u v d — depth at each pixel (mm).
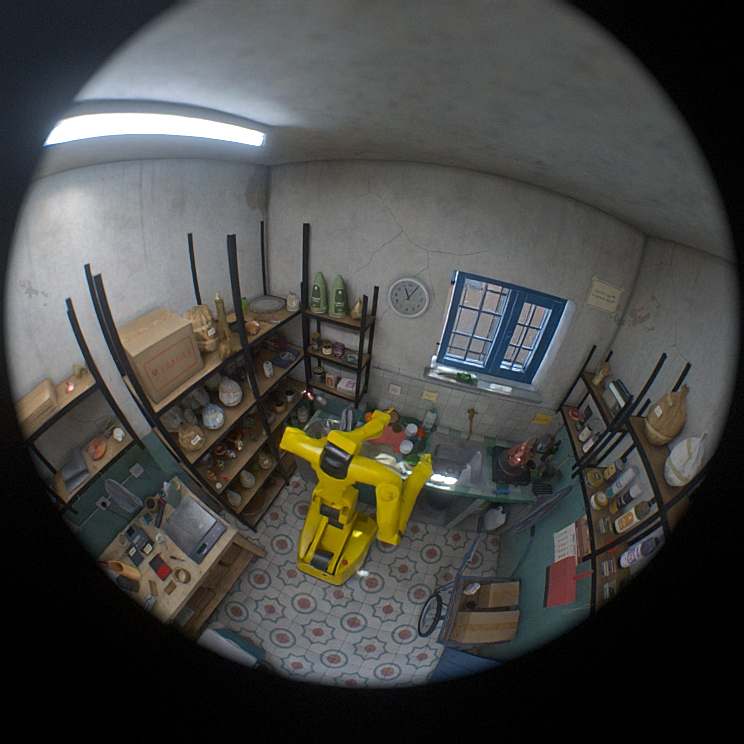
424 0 93
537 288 1104
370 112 490
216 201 1060
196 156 779
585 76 115
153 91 178
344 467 791
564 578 326
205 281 1150
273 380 1429
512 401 1413
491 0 66
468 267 1207
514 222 1026
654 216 412
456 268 1232
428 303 1366
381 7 114
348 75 300
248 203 1296
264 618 606
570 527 692
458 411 1580
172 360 722
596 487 590
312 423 1913
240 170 1134
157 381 651
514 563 929
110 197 480
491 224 1075
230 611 559
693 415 248
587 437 913
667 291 541
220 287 1273
